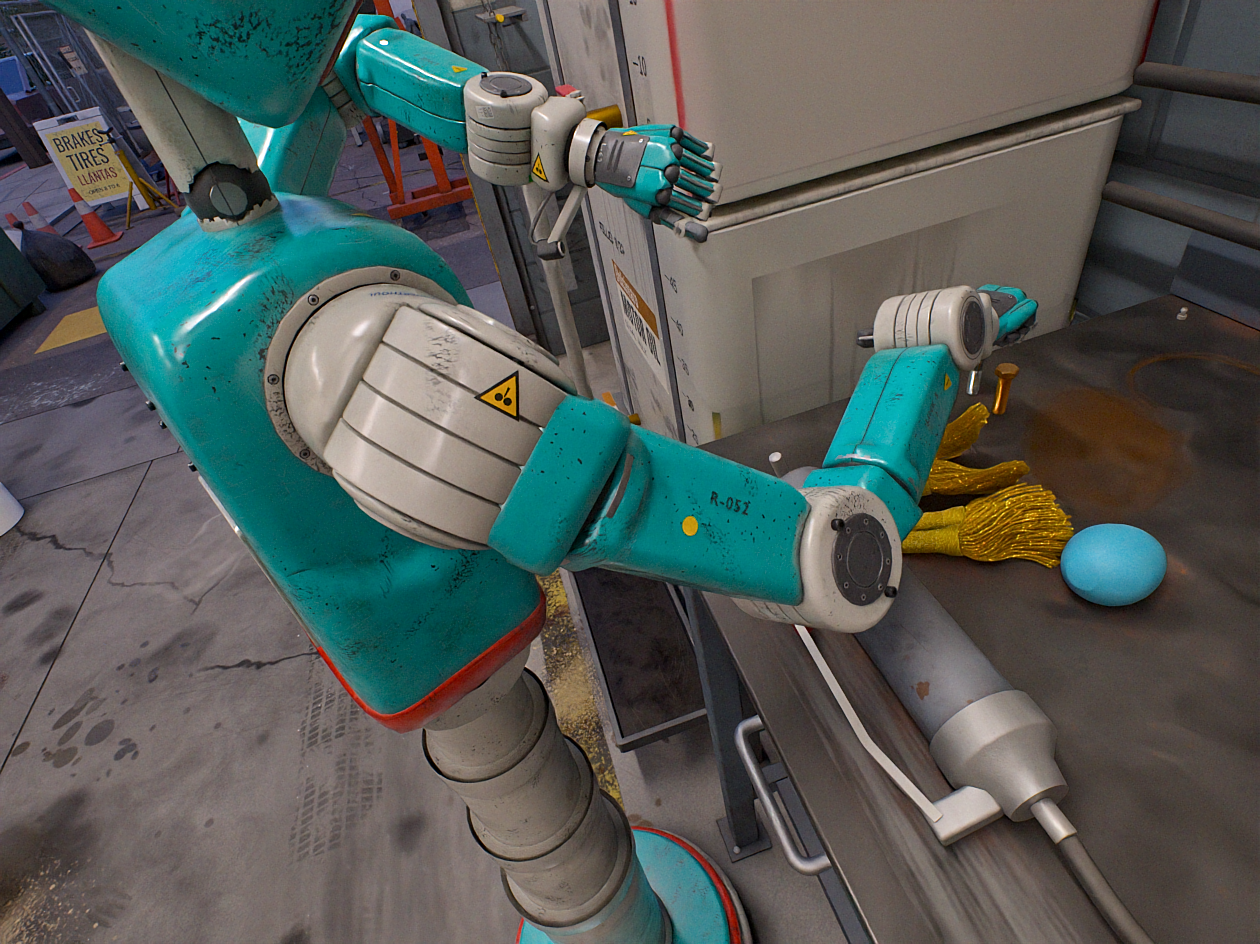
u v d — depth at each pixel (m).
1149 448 0.599
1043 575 0.518
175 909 1.331
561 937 0.782
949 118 0.663
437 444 0.237
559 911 0.743
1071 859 0.343
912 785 0.393
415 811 1.400
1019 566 0.529
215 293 0.271
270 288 0.276
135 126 7.689
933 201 0.713
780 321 0.750
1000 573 0.527
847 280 0.743
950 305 0.436
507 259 2.409
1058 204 0.760
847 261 0.728
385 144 6.920
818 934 1.113
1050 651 0.470
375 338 0.271
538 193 0.779
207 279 0.280
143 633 1.958
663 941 0.975
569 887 0.707
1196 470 0.571
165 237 0.344
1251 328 0.704
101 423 3.082
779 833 0.508
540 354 0.259
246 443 0.291
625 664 1.408
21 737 1.739
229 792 1.510
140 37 0.225
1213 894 0.350
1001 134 0.706
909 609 0.442
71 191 5.561
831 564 0.345
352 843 1.371
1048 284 0.827
